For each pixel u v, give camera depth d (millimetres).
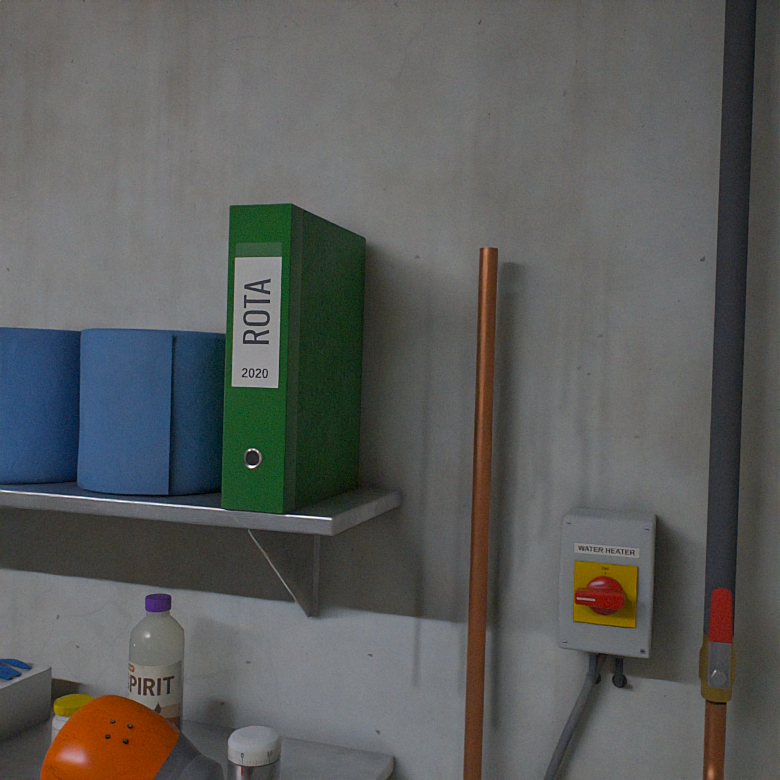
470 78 1101
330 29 1158
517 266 1084
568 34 1063
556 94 1068
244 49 1196
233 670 1206
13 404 1069
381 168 1137
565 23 1064
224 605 1210
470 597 1055
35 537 1306
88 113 1274
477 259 1099
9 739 1147
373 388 1142
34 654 1308
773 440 996
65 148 1286
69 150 1284
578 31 1060
